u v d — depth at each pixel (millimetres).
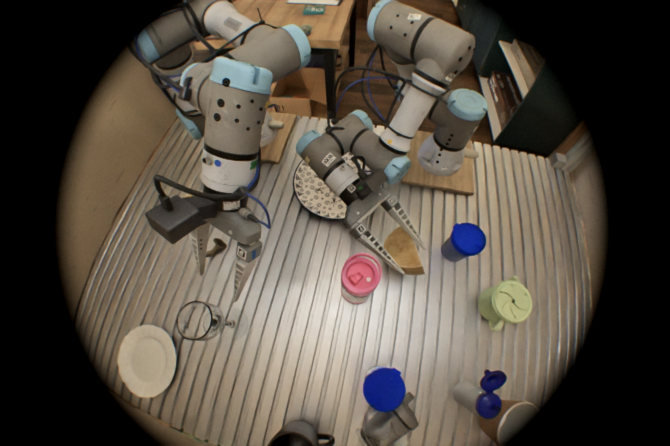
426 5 2763
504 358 483
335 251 599
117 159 635
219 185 271
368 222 641
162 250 627
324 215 618
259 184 688
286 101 1477
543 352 479
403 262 478
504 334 504
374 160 463
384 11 342
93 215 592
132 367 492
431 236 610
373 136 470
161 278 585
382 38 370
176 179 711
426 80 351
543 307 520
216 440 438
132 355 504
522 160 694
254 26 301
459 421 439
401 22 332
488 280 554
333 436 402
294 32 300
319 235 619
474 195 649
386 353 502
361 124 488
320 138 479
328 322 533
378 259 587
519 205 635
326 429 447
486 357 487
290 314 542
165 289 579
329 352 508
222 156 254
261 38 290
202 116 530
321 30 1040
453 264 586
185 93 259
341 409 462
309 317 550
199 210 256
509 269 562
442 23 309
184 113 500
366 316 546
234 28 317
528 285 544
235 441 447
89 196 572
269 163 717
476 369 481
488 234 614
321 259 592
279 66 307
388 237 551
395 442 431
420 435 434
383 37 367
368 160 473
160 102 741
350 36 1854
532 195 643
